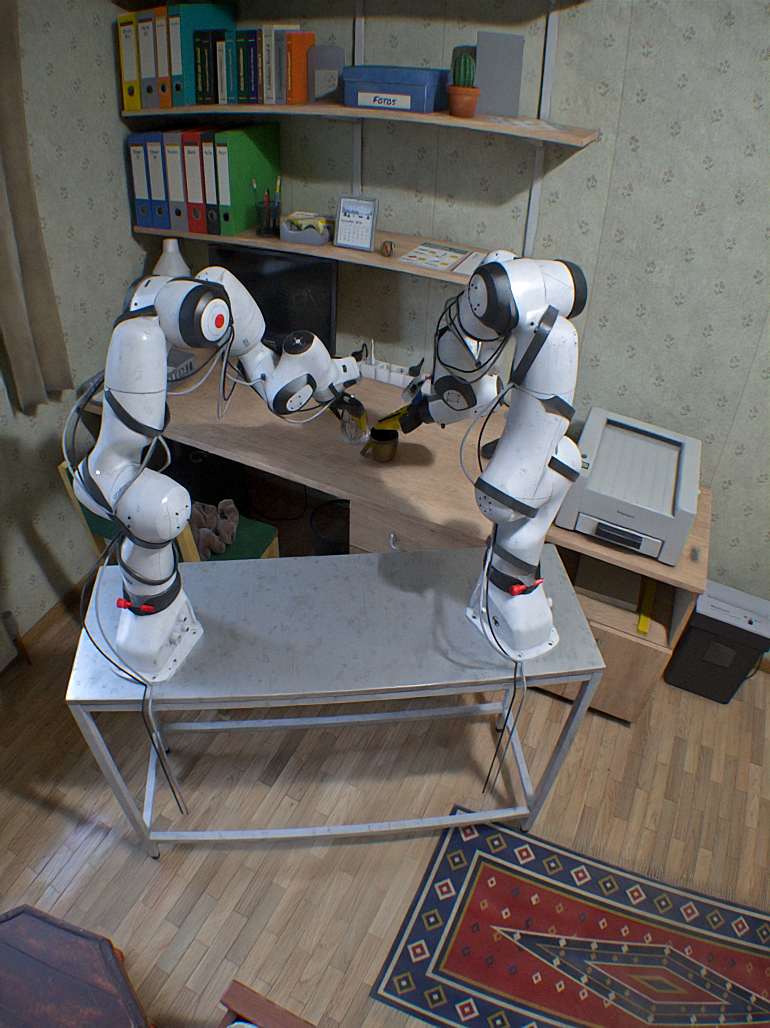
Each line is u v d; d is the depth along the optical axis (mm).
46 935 1346
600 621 1871
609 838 1755
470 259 1771
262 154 1900
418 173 1838
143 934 1526
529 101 1562
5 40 1265
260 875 1682
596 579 1966
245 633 1341
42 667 2186
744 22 1155
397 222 1965
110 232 2035
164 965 1467
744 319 1610
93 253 2000
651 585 1961
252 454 1877
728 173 1412
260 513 2843
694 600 1661
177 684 1239
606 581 1960
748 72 1229
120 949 1486
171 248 2037
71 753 1936
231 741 2008
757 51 1184
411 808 1849
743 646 1919
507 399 2144
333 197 2012
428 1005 1412
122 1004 1243
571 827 1789
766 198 1394
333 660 1294
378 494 1746
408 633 1350
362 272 2127
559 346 990
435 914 1601
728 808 1794
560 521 1759
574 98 1500
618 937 1520
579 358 1938
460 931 1563
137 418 1034
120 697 1208
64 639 2289
